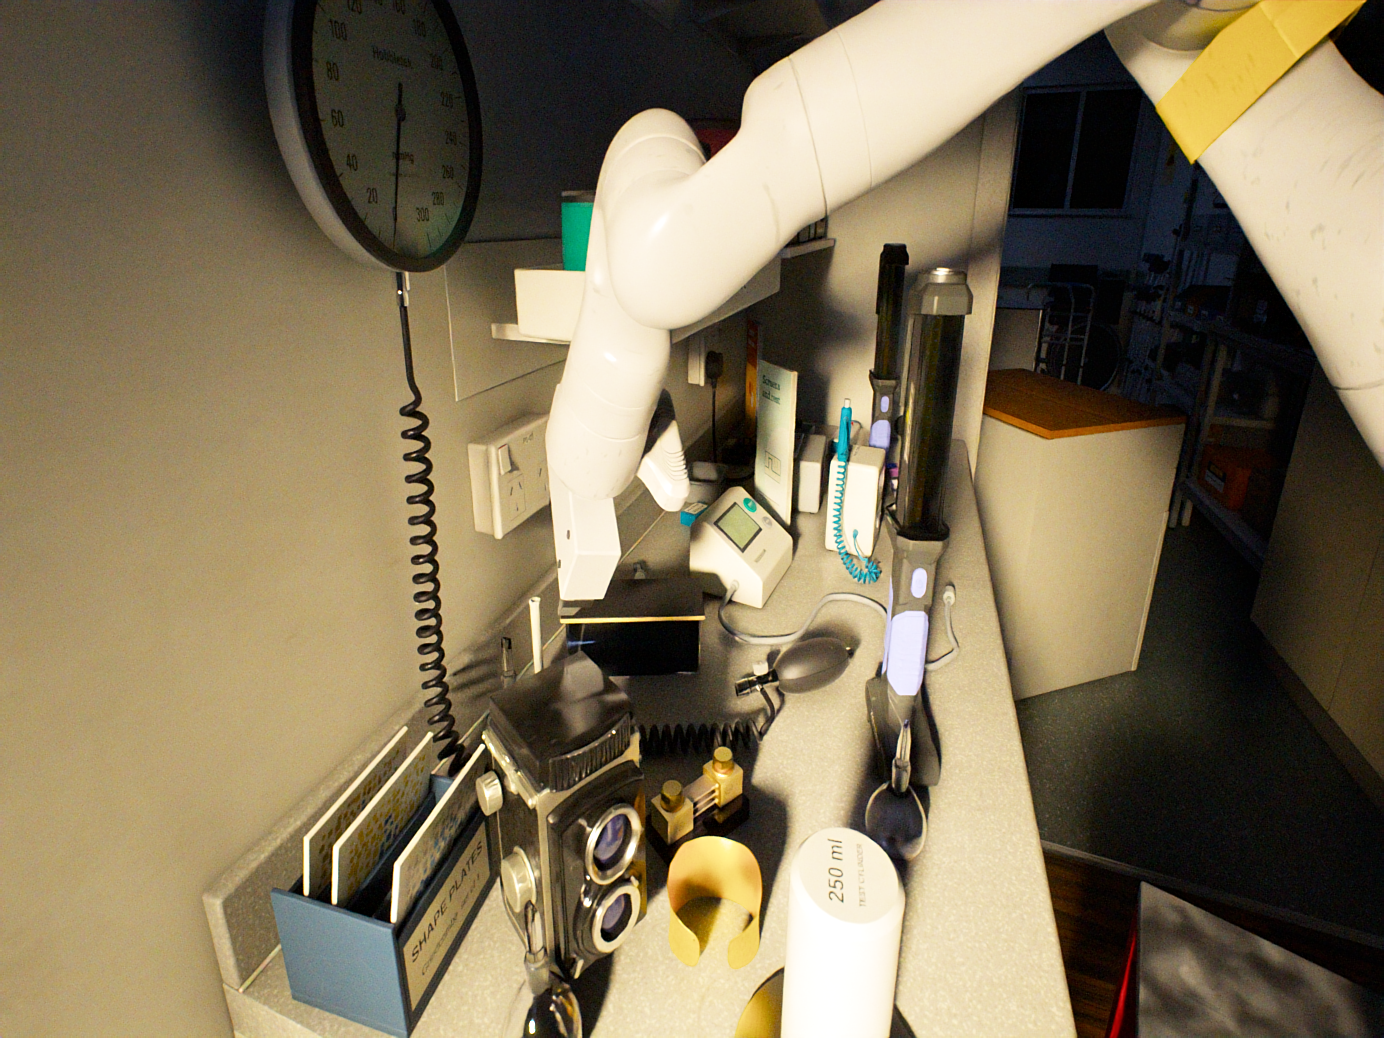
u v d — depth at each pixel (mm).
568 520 493
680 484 494
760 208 343
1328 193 314
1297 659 2210
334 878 382
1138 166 5803
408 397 539
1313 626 2143
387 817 424
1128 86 5721
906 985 426
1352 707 1933
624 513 945
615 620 685
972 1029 404
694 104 1121
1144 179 5811
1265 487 2854
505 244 643
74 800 338
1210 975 562
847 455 943
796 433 1212
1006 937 456
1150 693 2338
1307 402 2286
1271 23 306
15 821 315
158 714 374
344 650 499
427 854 399
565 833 378
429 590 585
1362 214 303
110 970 361
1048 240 6177
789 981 345
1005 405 2306
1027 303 4188
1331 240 312
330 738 493
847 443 936
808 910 320
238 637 416
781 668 674
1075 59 5771
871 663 735
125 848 363
